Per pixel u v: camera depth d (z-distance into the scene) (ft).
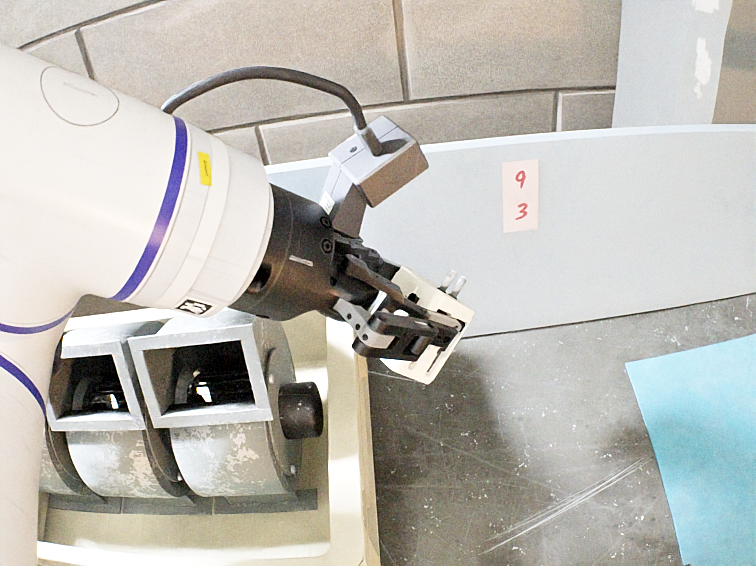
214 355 1.825
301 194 1.773
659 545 1.463
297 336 1.947
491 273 1.957
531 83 2.359
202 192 0.855
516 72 2.321
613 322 2.080
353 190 1.078
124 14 2.021
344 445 1.459
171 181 0.815
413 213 1.821
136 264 0.818
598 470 1.687
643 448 1.709
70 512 1.685
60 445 1.471
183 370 1.551
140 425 1.371
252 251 0.928
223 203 0.881
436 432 1.868
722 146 1.692
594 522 1.567
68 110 0.709
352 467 1.412
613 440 1.750
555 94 2.422
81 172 0.719
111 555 1.265
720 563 1.350
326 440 1.835
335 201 1.106
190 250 0.858
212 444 1.394
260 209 0.935
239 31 2.129
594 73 2.320
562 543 1.539
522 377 1.973
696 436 1.689
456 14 2.133
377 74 2.311
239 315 1.481
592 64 2.289
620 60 2.215
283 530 1.626
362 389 1.773
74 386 1.507
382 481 1.767
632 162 1.731
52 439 1.435
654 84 1.932
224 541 1.610
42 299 0.816
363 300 1.126
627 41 2.092
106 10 1.987
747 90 1.603
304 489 1.712
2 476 0.679
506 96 2.420
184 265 0.864
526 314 2.061
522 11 2.122
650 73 1.945
